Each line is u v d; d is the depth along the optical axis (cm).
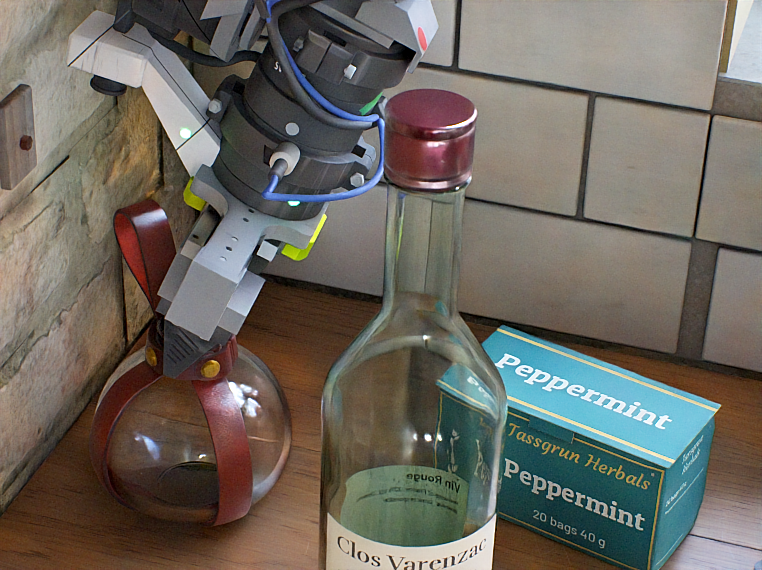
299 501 94.2
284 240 83.2
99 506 93.2
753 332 103.5
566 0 96.7
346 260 109.4
